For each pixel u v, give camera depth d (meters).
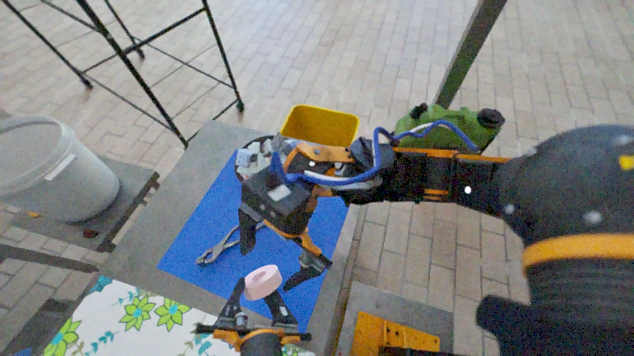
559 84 2.014
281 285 0.581
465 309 1.221
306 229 0.412
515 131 1.779
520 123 1.816
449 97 1.657
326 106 1.932
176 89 2.065
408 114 1.416
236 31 2.486
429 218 1.460
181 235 0.646
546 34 2.359
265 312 0.554
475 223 1.440
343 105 1.935
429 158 0.407
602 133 0.195
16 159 0.883
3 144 0.849
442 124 0.407
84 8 0.949
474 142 1.383
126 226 1.467
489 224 1.435
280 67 2.184
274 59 2.244
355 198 0.385
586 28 2.381
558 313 0.161
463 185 0.316
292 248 0.624
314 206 0.370
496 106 1.907
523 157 0.244
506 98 1.948
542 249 0.188
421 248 1.373
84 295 0.581
